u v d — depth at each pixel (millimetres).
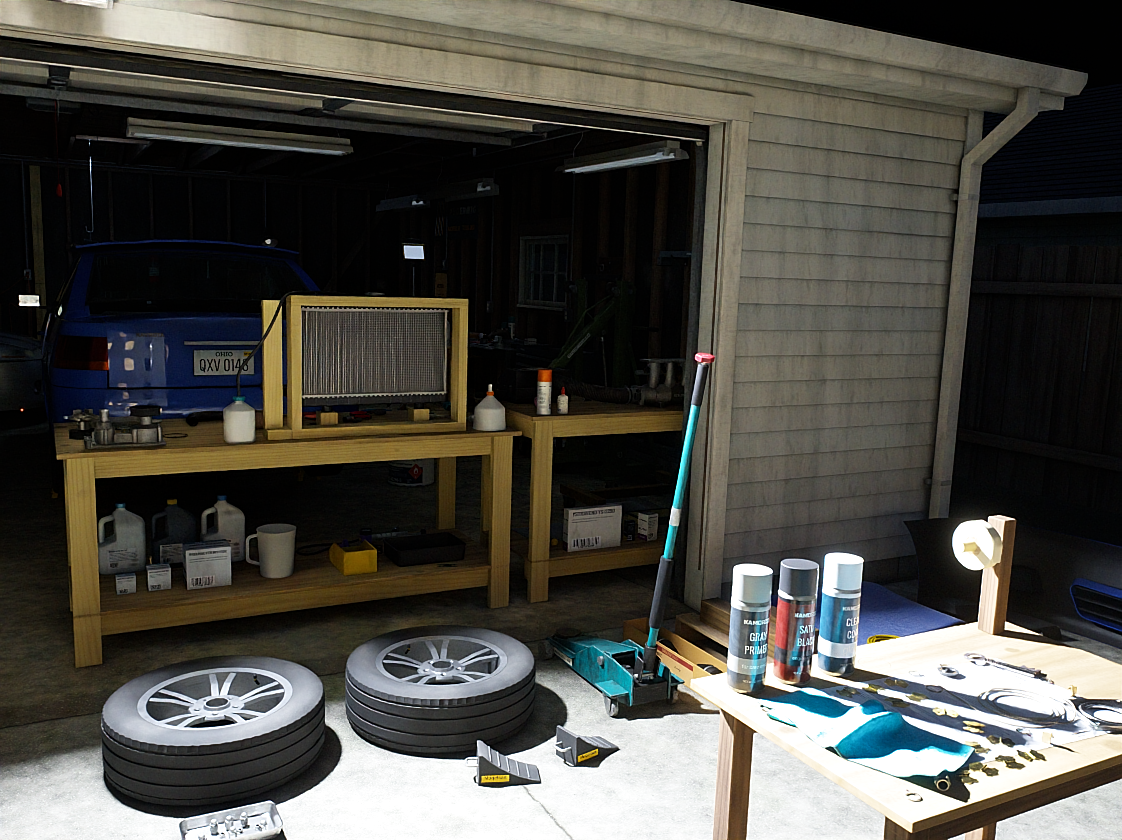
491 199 9699
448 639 3462
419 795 2769
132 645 3780
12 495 6097
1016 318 7207
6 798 2681
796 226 4301
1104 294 6554
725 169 4082
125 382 5019
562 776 2901
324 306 3935
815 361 4468
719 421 4241
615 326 6639
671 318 7027
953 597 4568
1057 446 6922
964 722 1573
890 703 1639
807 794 2846
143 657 3669
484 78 3500
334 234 11642
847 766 1420
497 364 9245
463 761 2970
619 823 2661
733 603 1655
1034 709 1634
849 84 4186
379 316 4059
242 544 4228
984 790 1365
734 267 4155
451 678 3203
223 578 3900
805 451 4511
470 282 10263
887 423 4734
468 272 10248
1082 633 4244
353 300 3883
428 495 6482
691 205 6613
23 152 10187
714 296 4184
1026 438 7172
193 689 3077
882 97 4412
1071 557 4312
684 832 2628
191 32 3030
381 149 8628
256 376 5299
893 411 4750
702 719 3309
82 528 3493
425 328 4170
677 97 3891
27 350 8616
